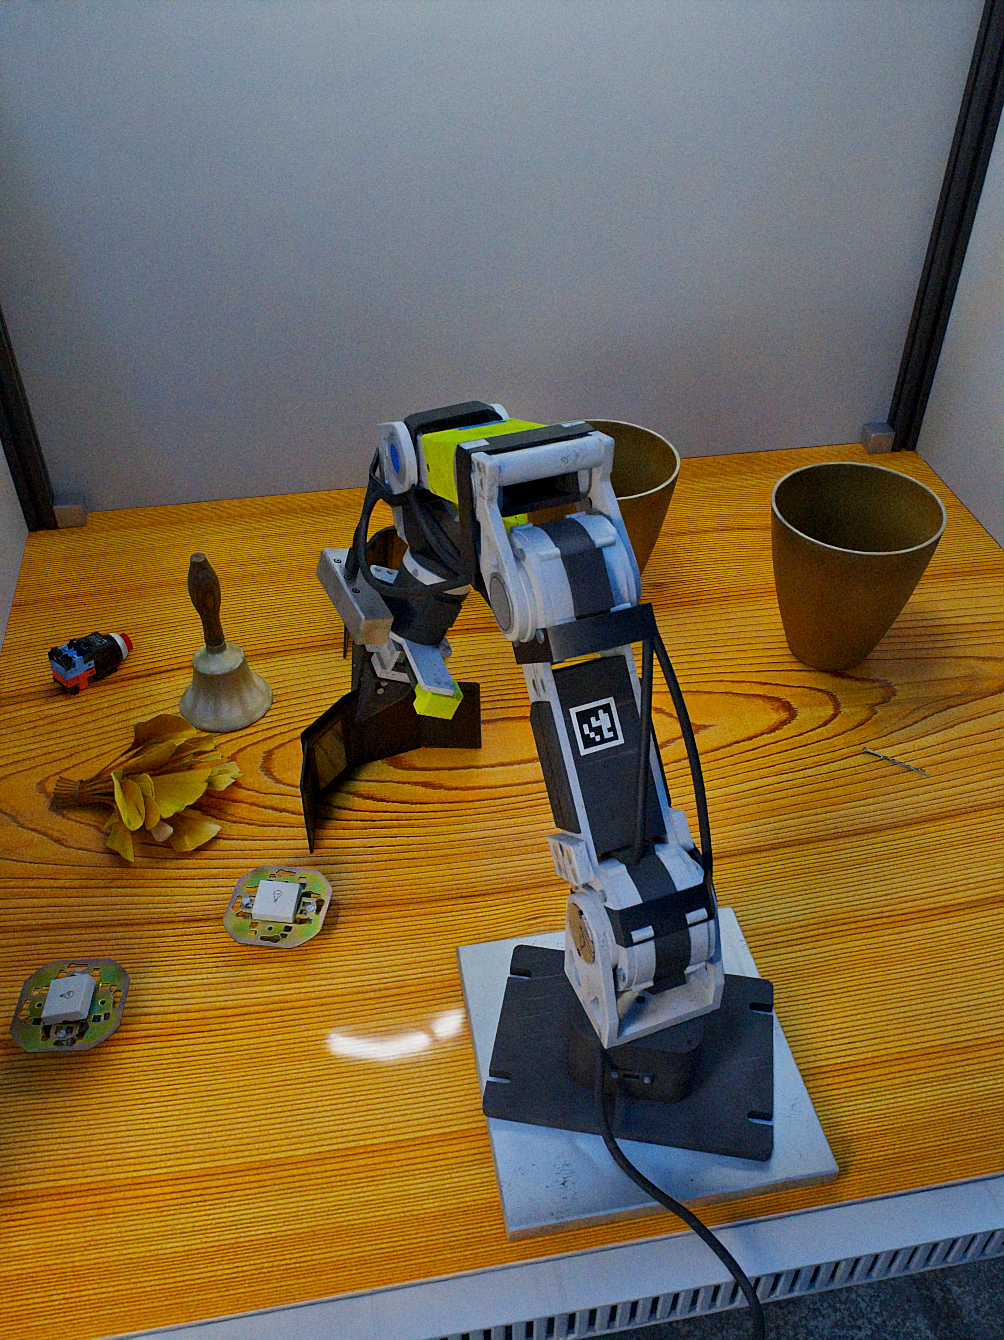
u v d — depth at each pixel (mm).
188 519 1290
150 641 1128
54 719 1044
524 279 1219
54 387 1203
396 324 1226
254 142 1089
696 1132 725
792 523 1096
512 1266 692
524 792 978
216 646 1012
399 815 958
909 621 1157
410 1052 794
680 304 1268
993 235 1205
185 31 1022
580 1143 728
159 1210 711
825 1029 808
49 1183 723
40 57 1014
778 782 988
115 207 1103
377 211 1149
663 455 1115
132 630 1141
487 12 1054
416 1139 746
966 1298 1416
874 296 1304
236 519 1291
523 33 1071
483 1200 717
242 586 1196
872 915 883
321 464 1314
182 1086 774
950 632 1144
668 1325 1392
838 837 942
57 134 1055
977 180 1207
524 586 659
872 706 1062
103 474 1275
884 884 905
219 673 1013
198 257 1146
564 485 705
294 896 851
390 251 1176
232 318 1191
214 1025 809
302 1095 769
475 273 1206
